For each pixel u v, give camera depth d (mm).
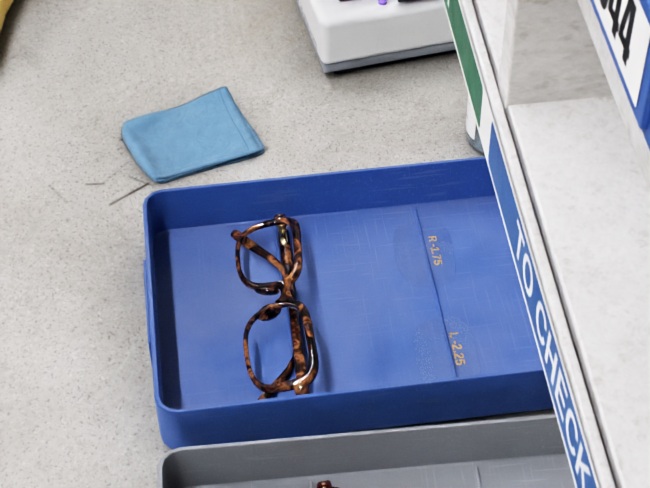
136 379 808
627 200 431
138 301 847
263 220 881
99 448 776
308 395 749
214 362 807
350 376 800
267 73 985
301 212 881
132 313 841
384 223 879
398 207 888
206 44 1007
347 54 965
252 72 986
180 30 1018
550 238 421
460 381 756
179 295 841
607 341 395
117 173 920
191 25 1022
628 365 389
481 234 872
